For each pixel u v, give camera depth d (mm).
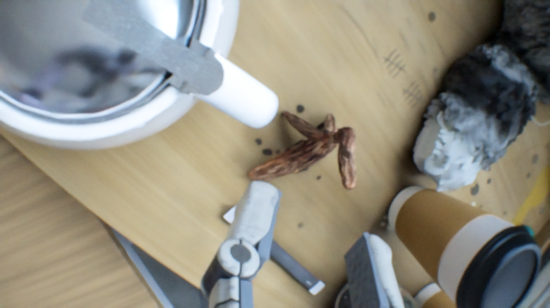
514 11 224
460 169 212
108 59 67
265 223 100
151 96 85
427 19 221
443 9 223
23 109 75
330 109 219
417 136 248
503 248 160
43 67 63
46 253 304
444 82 241
